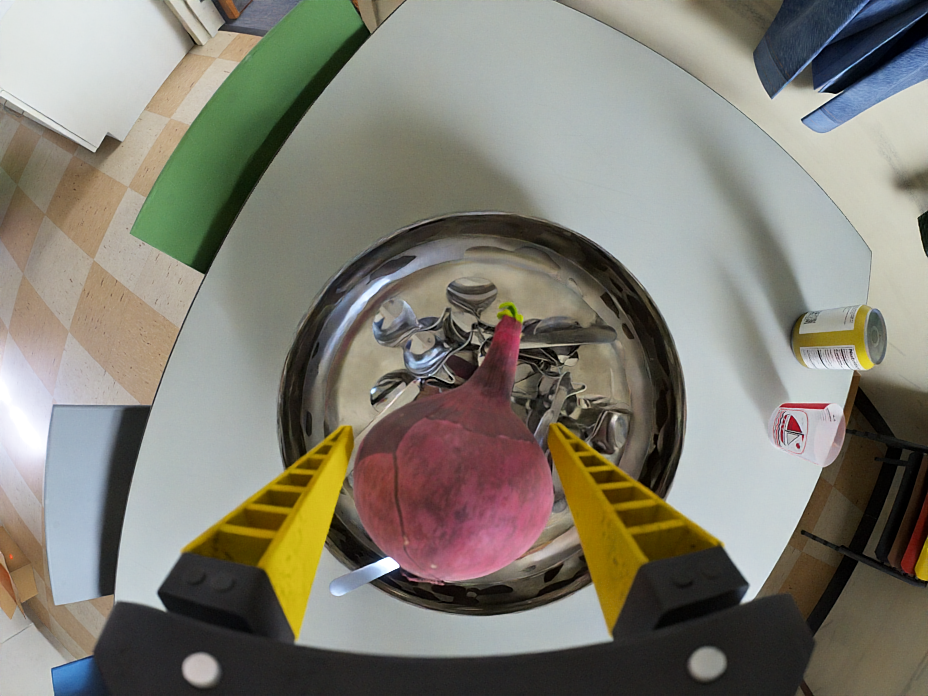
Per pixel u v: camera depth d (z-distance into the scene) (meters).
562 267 0.340
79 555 0.328
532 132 0.355
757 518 0.352
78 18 0.488
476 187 0.353
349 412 0.346
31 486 1.049
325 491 0.102
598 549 0.084
